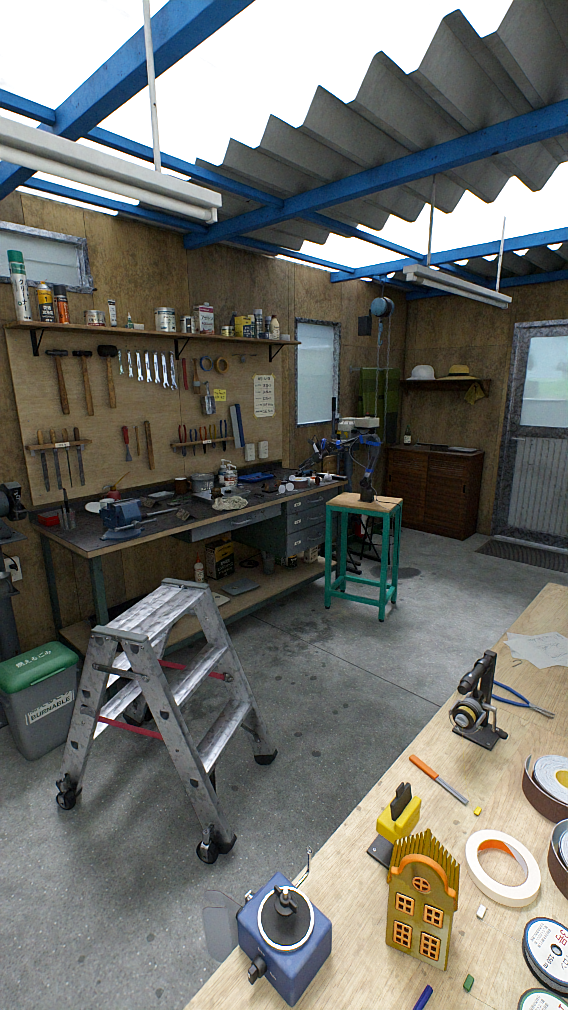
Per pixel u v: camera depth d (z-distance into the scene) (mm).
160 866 1516
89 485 2539
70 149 940
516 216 2484
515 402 4259
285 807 1721
